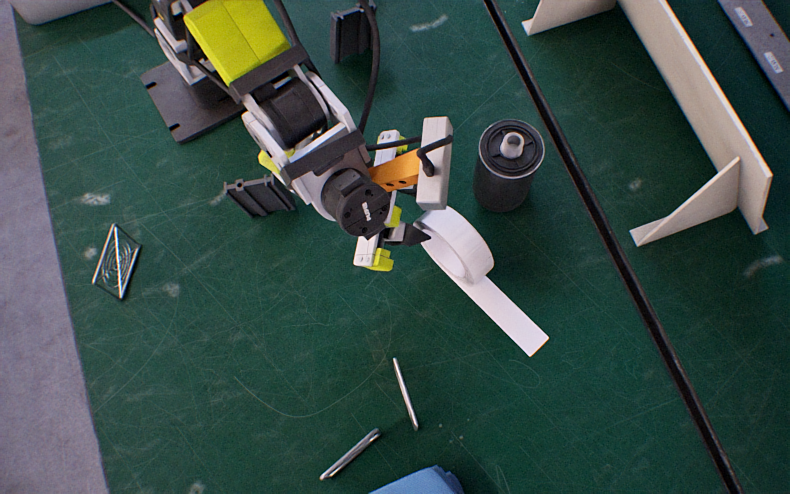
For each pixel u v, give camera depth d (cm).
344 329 82.2
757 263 85.6
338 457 77.1
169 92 92.5
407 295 83.8
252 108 60.9
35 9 94.3
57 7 95.6
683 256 85.9
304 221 87.2
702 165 90.4
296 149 67.2
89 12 98.3
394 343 81.7
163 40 78.8
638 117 92.9
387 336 82.0
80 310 82.8
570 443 77.9
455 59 95.9
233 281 84.3
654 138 91.8
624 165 90.3
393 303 83.4
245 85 59.2
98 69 94.9
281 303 83.3
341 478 76.3
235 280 84.3
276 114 60.5
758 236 86.9
